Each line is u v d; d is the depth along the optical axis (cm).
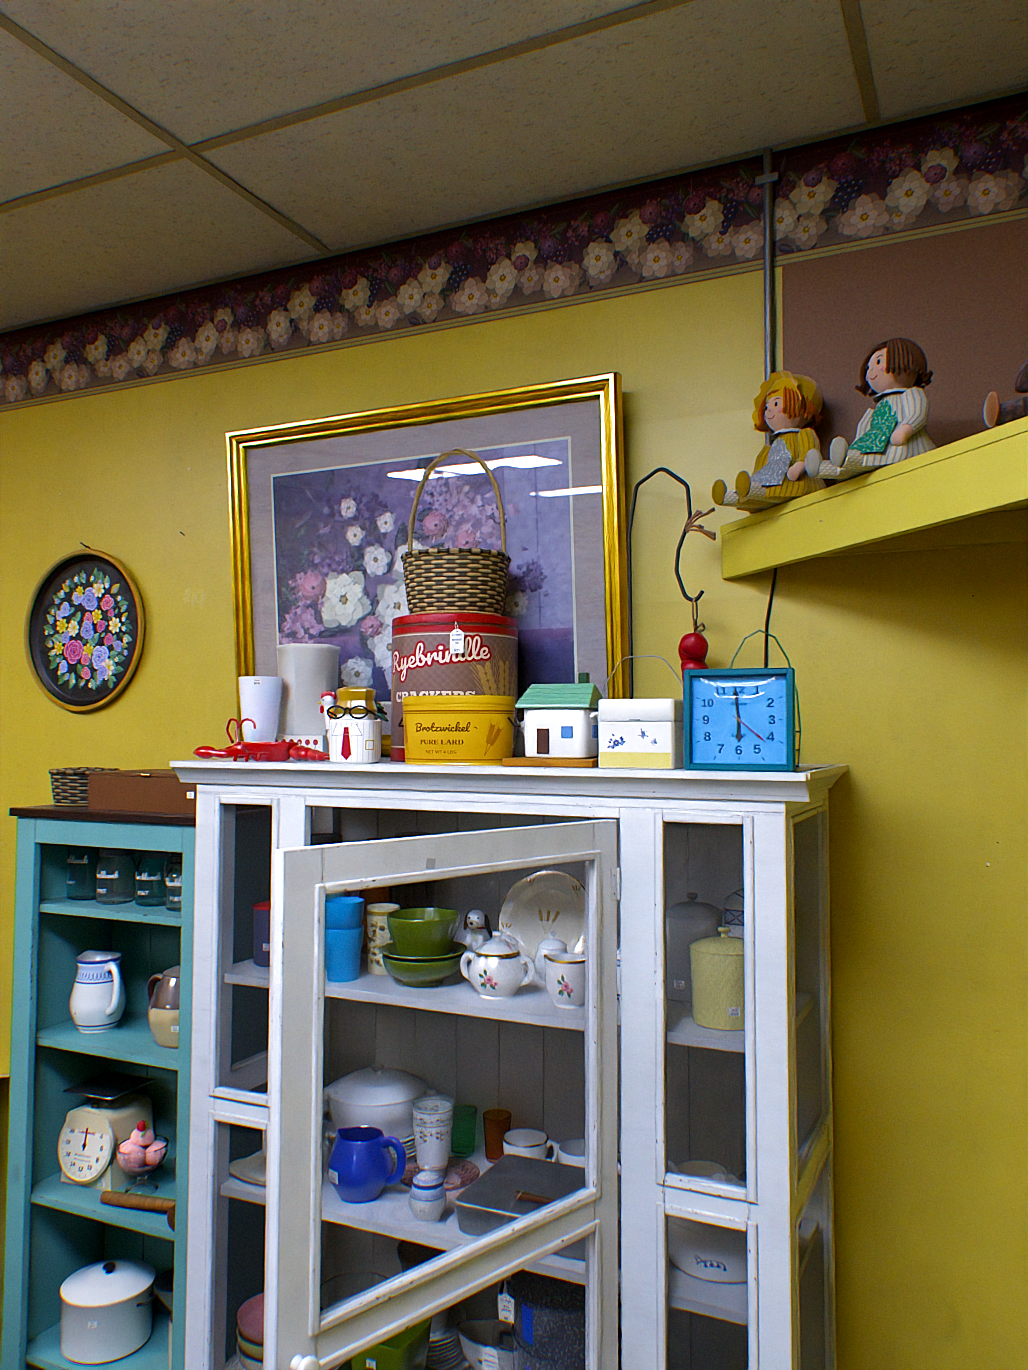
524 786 168.1
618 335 211.2
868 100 183.0
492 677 194.5
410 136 195.3
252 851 228.2
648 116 188.7
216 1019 194.4
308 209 222.8
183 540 259.0
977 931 177.7
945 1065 178.9
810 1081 183.1
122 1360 229.7
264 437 238.3
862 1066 184.7
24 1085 233.5
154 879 232.7
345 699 186.9
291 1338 118.5
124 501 268.2
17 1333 230.8
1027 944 174.4
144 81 179.3
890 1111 182.4
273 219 225.9
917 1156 180.2
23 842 237.3
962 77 177.7
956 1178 177.4
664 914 159.3
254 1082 210.2
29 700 279.9
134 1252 252.6
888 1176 182.1
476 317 225.5
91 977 238.2
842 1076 186.1
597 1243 155.0
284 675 217.5
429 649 192.7
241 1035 193.2
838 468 161.5
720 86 180.0
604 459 203.8
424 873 133.9
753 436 198.3
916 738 183.3
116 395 271.1
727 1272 159.9
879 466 156.9
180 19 163.6
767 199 197.1
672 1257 165.6
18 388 287.1
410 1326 129.9
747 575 197.5
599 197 214.3
